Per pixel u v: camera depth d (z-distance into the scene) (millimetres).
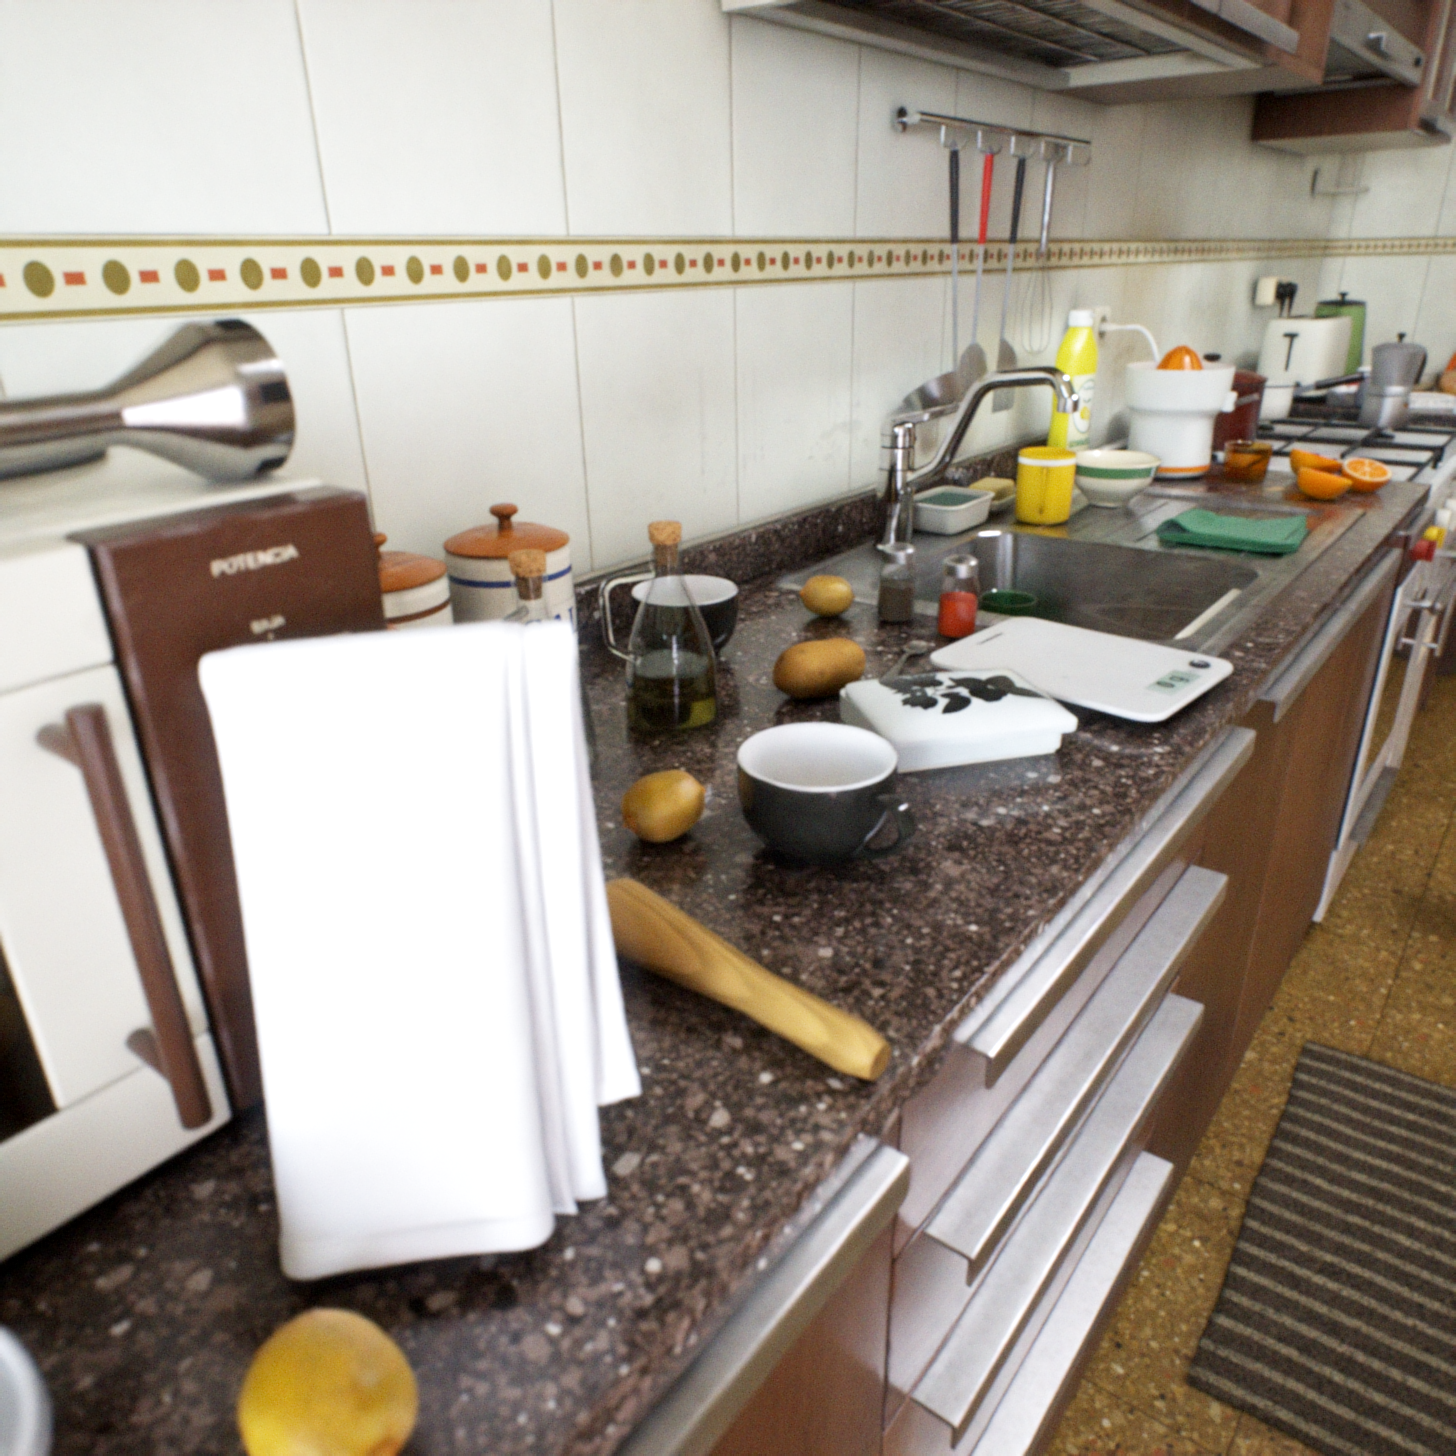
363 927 398
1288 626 1104
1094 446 2181
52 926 392
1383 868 2383
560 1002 428
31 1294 410
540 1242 410
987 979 581
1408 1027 1897
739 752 692
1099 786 782
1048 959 652
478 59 886
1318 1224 1511
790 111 1208
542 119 949
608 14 980
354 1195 398
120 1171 435
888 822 739
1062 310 1907
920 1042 532
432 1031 402
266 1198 450
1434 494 1902
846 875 676
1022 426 1887
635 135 1038
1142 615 1415
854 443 1471
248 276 779
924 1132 616
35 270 675
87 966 406
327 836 394
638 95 1029
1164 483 1793
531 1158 409
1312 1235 1495
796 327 1308
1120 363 2189
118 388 421
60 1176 416
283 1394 329
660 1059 524
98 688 386
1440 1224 1509
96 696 386
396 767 397
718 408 1228
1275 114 2472
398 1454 352
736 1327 432
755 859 697
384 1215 401
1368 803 2214
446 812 398
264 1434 326
